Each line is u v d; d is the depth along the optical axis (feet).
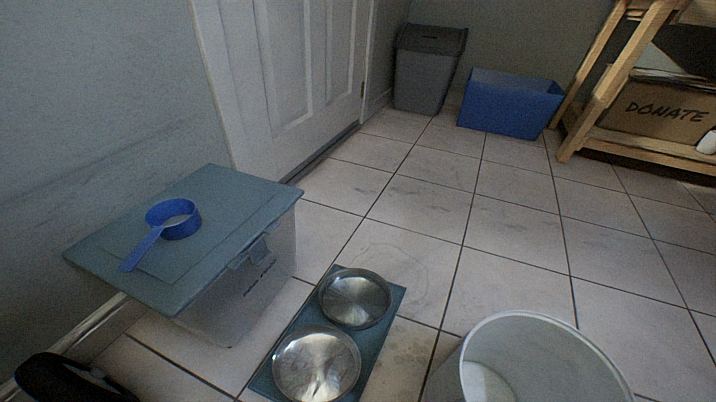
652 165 4.377
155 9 1.396
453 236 2.859
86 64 1.223
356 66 4.017
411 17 5.262
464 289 2.344
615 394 1.071
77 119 1.275
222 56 1.851
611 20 3.889
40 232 1.286
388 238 2.802
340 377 1.724
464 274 2.473
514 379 1.660
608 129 3.966
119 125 1.469
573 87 4.697
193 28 1.635
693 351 1.902
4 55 0.967
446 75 4.811
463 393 1.023
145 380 1.644
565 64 4.798
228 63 1.922
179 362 1.751
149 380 1.646
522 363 1.569
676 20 2.670
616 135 3.794
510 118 4.682
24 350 1.361
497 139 4.806
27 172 1.165
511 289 2.352
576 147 3.988
